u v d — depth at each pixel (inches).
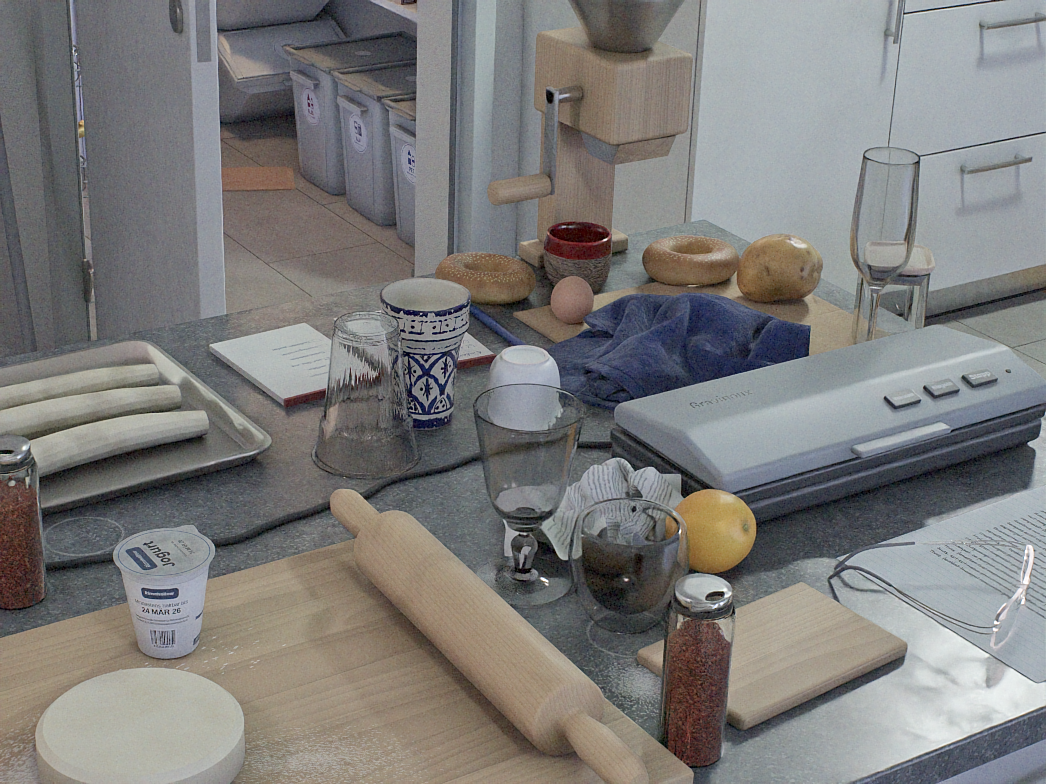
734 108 149.17
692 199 150.36
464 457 66.83
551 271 80.69
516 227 172.95
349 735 51.15
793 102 152.18
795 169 154.93
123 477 65.10
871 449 63.78
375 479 65.68
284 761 50.03
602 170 83.54
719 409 64.54
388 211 190.27
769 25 147.98
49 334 152.53
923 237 165.80
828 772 51.56
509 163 170.14
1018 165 168.86
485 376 73.45
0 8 140.84
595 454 67.89
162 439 66.77
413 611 54.66
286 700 52.51
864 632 57.02
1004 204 169.75
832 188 157.90
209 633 55.39
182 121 114.34
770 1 147.16
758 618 57.53
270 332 75.83
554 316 78.53
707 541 59.23
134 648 54.56
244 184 200.45
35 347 140.08
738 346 73.51
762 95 150.20
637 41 77.49
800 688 54.26
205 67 110.92
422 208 172.31
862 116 156.72
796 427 63.95
